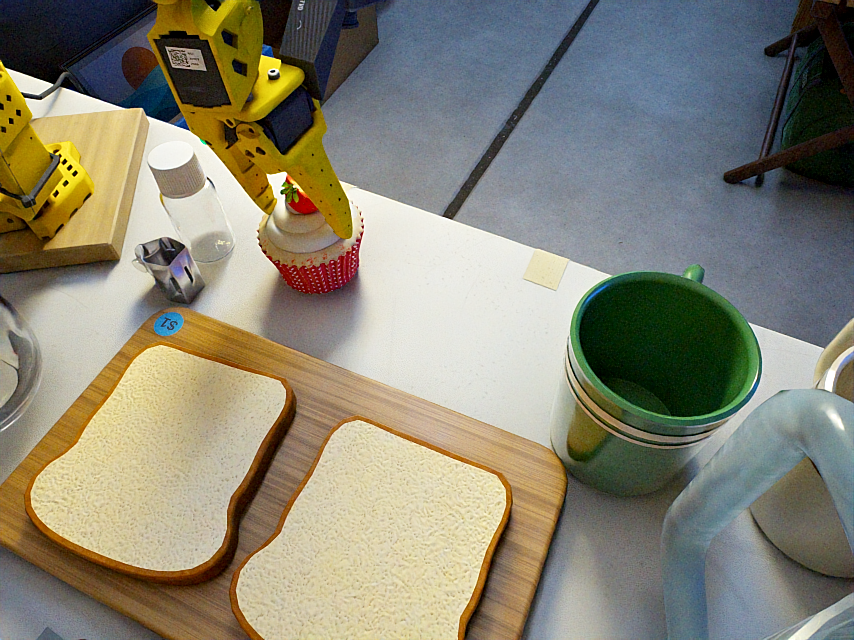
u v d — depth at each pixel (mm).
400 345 377
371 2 313
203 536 279
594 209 1489
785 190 1514
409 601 261
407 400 334
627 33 1969
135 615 272
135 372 333
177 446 306
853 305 1298
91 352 379
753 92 1762
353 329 385
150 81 1533
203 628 268
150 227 444
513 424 343
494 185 1549
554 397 320
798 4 1917
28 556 289
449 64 1884
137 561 273
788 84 1782
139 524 283
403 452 302
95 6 1839
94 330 389
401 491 290
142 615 272
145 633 284
